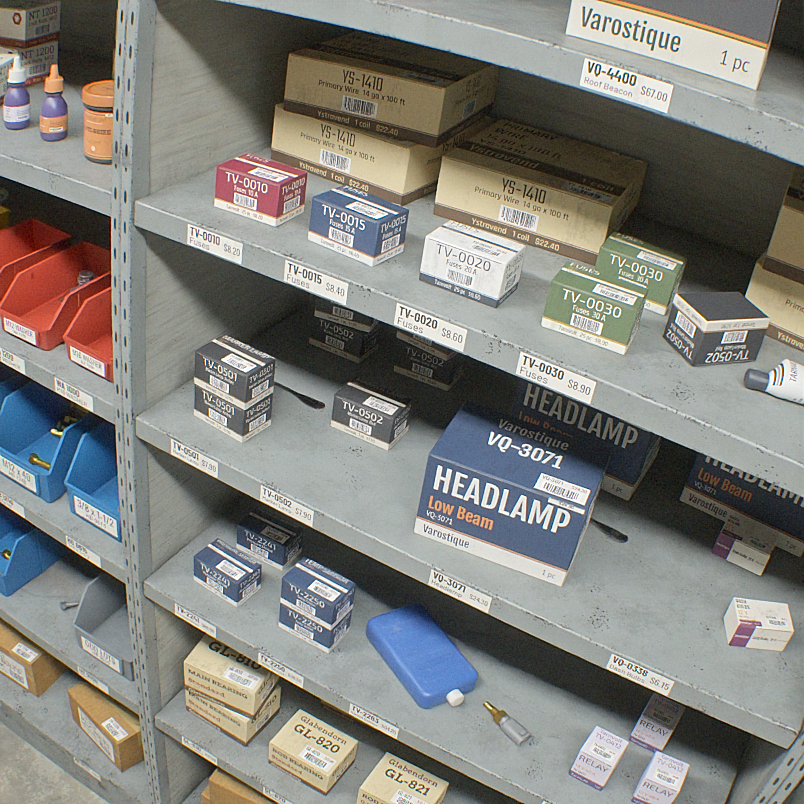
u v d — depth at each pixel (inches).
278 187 39.22
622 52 29.56
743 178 44.11
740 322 34.72
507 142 44.68
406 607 53.96
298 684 51.22
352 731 63.63
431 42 30.78
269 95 47.15
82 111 50.59
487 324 35.68
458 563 42.25
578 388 34.17
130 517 51.74
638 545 44.71
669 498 48.01
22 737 79.43
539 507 40.09
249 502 61.52
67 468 58.75
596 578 42.49
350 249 38.52
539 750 48.23
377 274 37.82
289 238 39.53
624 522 46.00
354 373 53.62
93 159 44.05
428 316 36.02
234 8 41.55
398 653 51.02
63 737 75.08
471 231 37.64
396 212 38.21
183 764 70.32
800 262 35.81
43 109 45.18
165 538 55.65
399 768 58.62
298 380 52.33
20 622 66.72
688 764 45.37
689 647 39.49
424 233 41.64
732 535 43.95
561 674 52.86
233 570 53.59
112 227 42.20
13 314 52.96
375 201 38.88
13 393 59.28
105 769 73.28
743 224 45.20
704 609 41.55
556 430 47.78
